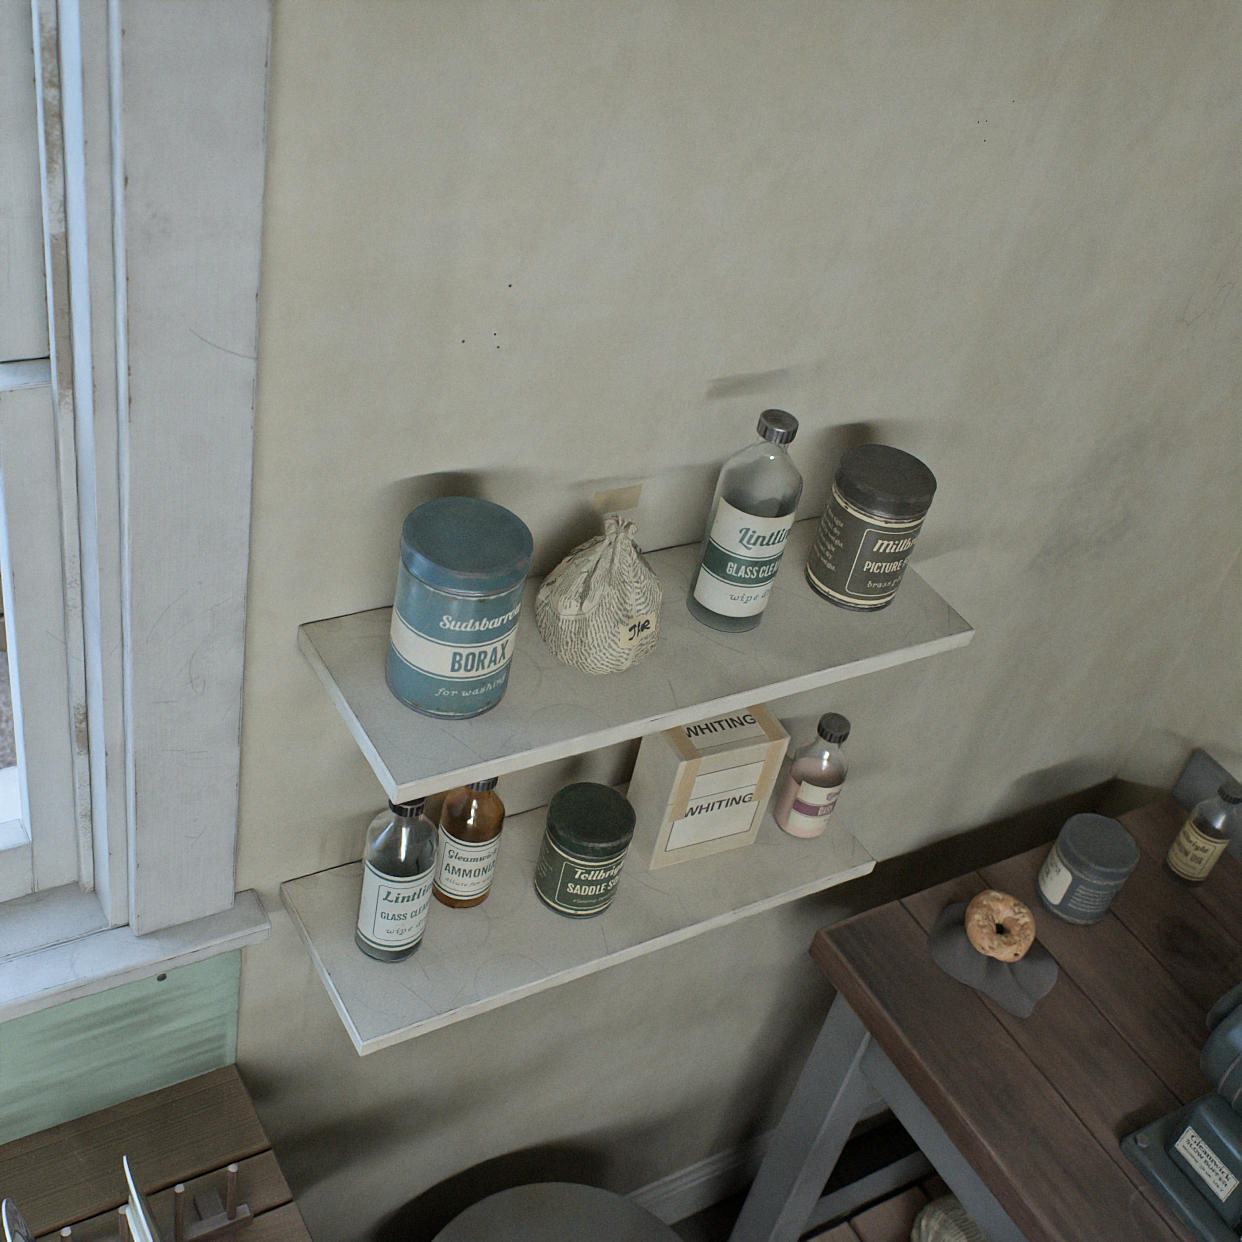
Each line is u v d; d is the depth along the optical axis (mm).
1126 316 1634
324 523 1249
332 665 1272
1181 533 2002
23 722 1302
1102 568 1954
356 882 1527
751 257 1303
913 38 1241
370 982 1441
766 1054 2387
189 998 1528
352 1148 1916
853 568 1436
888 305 1430
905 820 2120
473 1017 1864
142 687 1234
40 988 1365
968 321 1504
